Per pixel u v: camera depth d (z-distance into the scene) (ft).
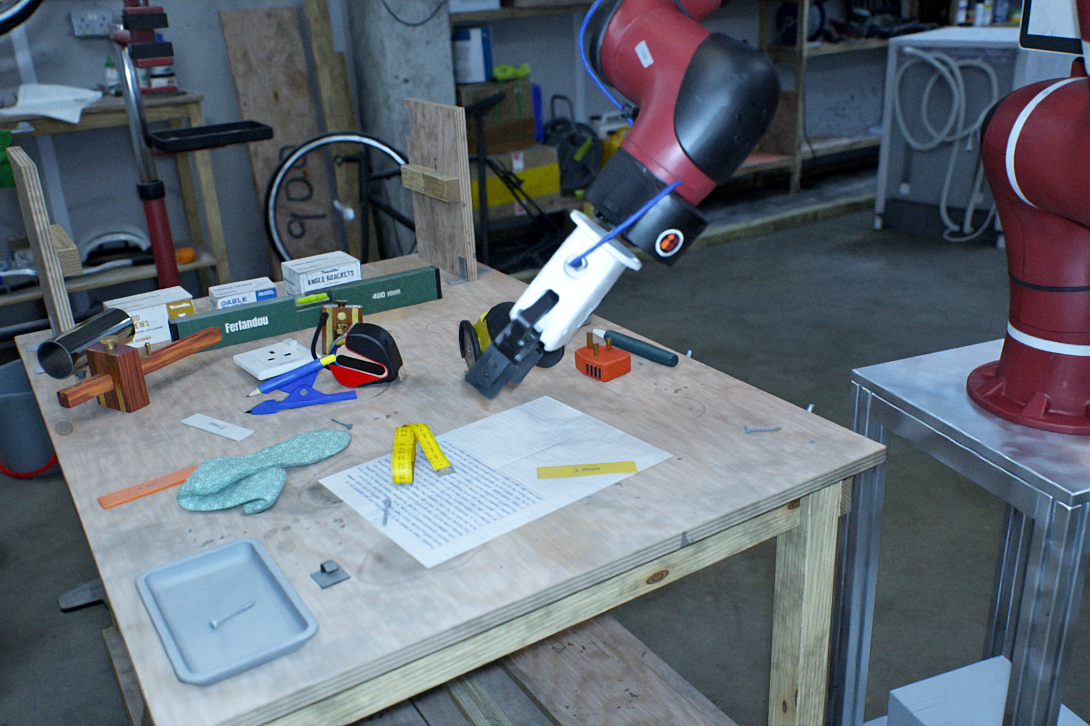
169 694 2.326
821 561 3.452
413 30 12.852
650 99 2.639
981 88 13.732
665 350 4.029
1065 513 3.262
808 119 18.631
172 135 8.200
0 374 9.346
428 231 5.522
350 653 2.432
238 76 12.756
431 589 2.665
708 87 2.517
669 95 2.581
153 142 7.953
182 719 2.245
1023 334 3.734
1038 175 3.157
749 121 2.546
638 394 3.781
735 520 2.985
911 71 14.352
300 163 13.268
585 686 4.582
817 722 3.749
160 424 3.748
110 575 2.808
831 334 11.406
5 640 6.832
